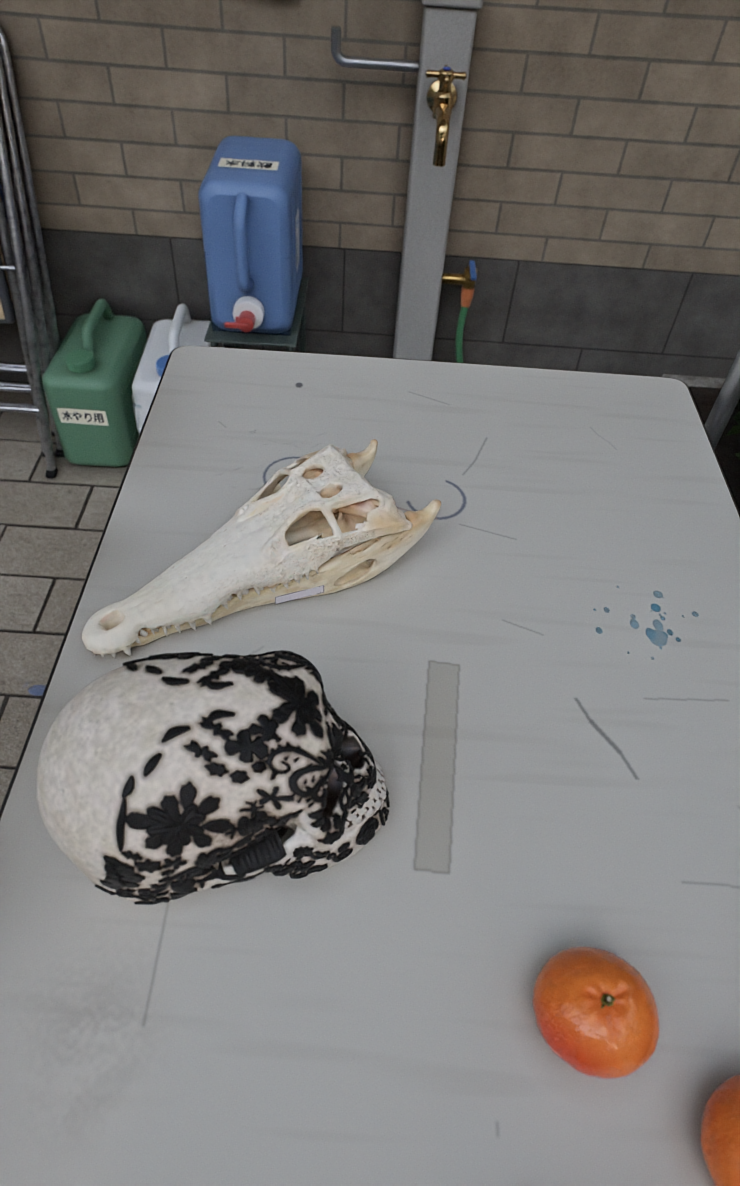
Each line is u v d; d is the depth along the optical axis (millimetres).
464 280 1716
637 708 594
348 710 580
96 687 421
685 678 614
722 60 1456
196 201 1689
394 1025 443
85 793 386
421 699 589
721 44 1438
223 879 433
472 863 508
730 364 1933
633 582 680
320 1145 405
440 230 1600
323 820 418
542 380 878
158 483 733
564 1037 411
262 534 611
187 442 775
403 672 605
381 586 662
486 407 838
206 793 387
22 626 1535
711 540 720
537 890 498
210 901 484
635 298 1813
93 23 1452
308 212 1697
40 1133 403
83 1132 404
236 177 1389
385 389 851
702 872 511
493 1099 422
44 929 468
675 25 1419
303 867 474
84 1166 395
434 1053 435
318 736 412
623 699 598
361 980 458
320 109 1543
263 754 393
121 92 1535
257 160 1444
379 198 1668
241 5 1421
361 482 617
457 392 854
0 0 1434
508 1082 428
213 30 1452
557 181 1627
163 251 1774
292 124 1566
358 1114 415
